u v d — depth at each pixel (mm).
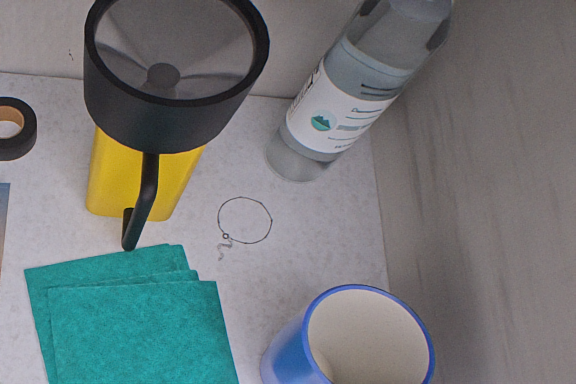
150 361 407
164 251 445
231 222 458
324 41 447
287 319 425
